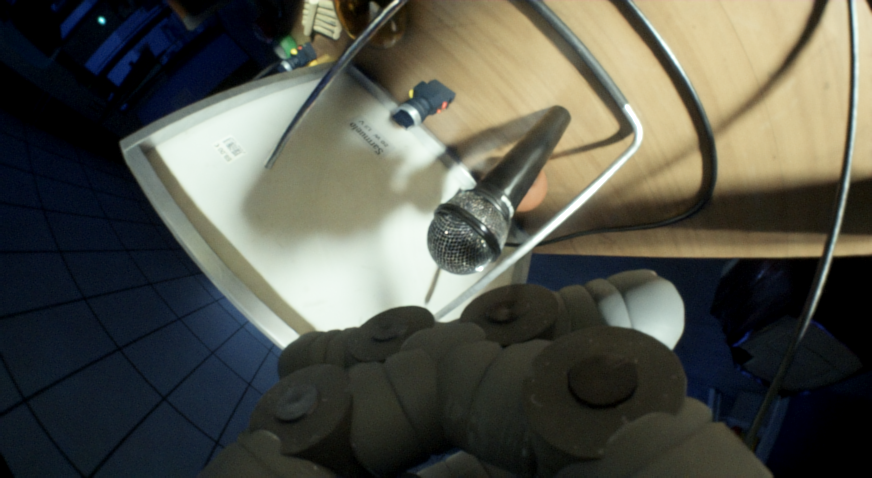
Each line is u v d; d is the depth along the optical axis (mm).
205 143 194
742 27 59
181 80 2990
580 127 215
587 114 199
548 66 190
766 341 417
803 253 87
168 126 159
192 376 1853
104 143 2304
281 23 401
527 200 276
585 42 151
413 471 3338
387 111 384
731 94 93
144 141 141
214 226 176
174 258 3145
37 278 580
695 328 1296
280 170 236
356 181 289
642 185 207
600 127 199
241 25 2568
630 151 171
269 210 213
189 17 292
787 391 350
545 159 196
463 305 300
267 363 3332
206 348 2409
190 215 165
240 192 201
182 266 3224
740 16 56
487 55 222
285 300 190
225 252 174
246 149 220
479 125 314
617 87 156
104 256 1627
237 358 2810
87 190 1733
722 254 172
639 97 152
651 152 177
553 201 326
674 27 96
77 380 597
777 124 73
